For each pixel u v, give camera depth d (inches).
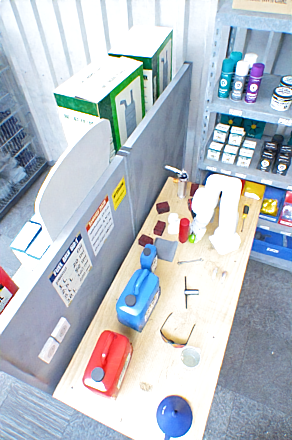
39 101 112.55
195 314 58.05
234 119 82.75
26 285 38.41
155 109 62.63
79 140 38.43
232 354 86.28
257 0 50.54
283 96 60.12
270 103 64.10
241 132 75.89
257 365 84.14
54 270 42.10
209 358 52.94
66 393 50.36
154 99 68.69
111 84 53.17
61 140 126.70
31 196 129.40
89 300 57.97
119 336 47.85
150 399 49.34
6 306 40.03
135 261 66.00
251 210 73.60
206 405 48.46
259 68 58.50
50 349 46.31
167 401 47.92
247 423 75.71
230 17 51.69
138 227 73.24
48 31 90.26
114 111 55.60
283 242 103.02
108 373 44.32
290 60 70.89
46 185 34.98
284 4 49.41
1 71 99.83
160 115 65.41
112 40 84.61
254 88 61.78
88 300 57.48
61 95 52.46
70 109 54.01
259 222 87.96
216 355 53.21
